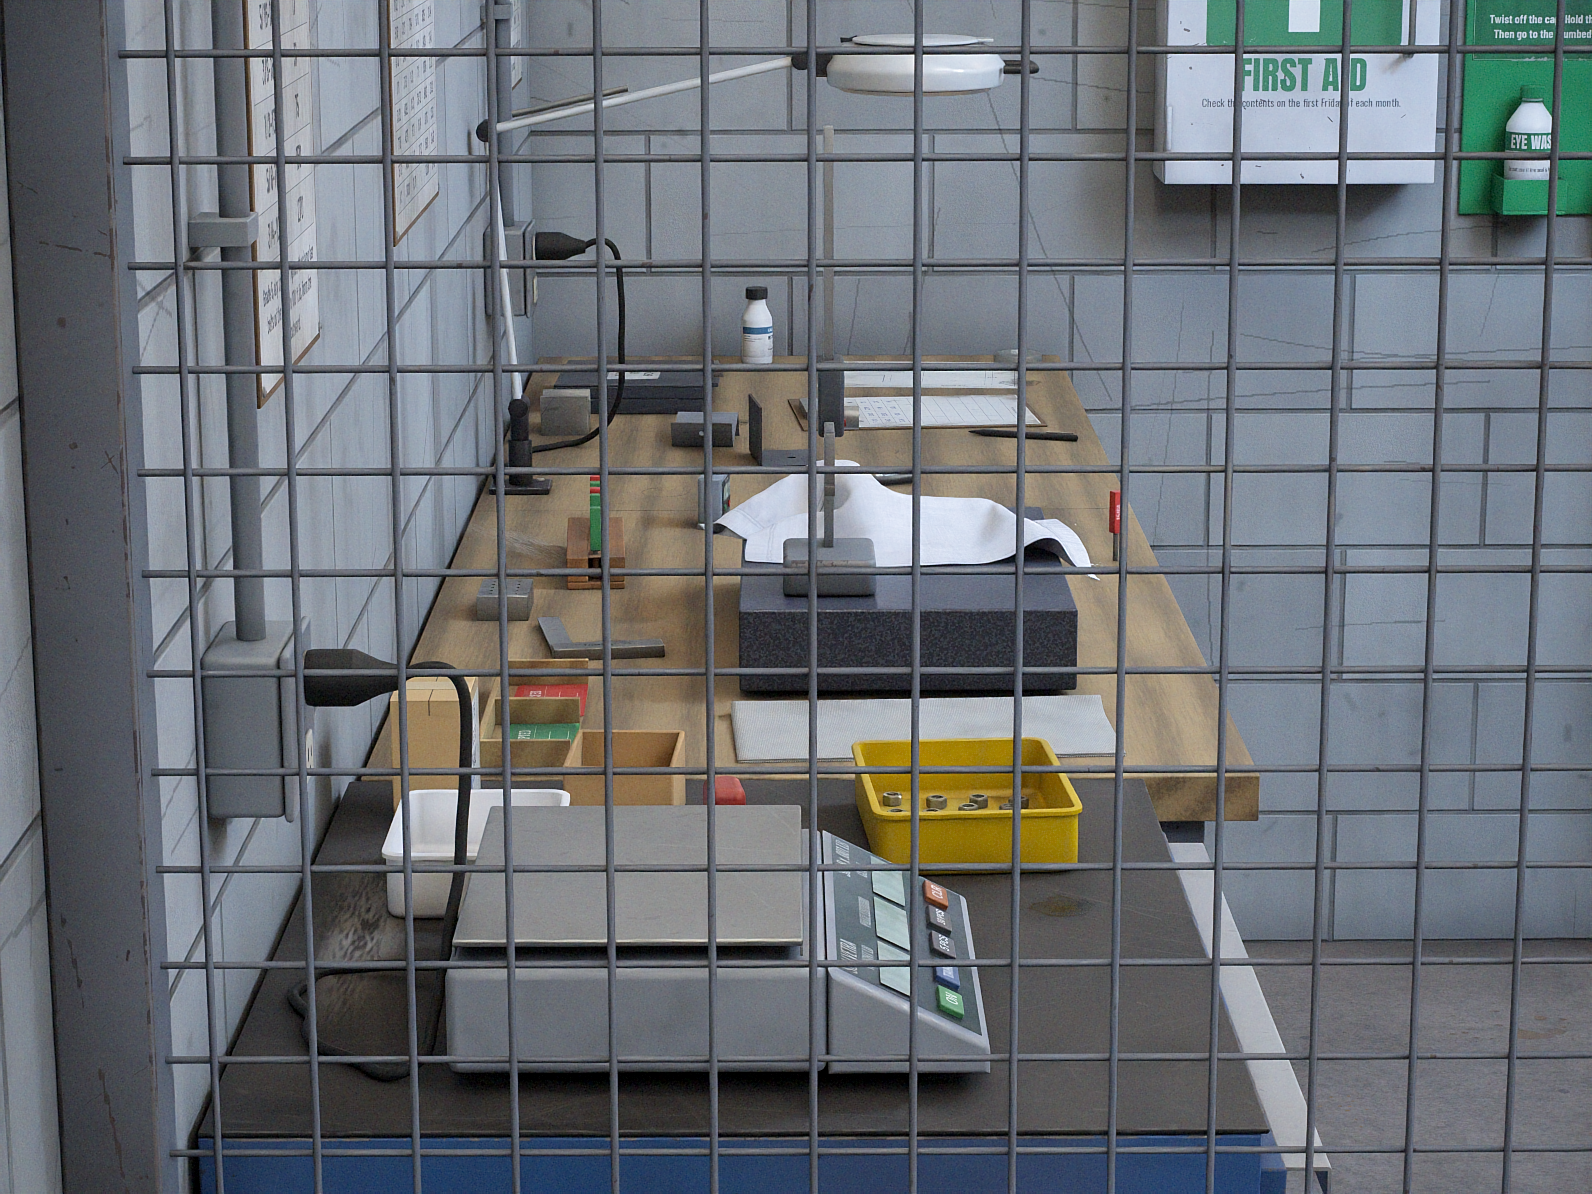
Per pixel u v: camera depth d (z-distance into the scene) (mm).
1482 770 1718
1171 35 4826
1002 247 5036
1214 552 5139
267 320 2405
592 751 2763
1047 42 4969
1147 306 5056
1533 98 4923
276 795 2173
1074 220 5027
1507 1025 4921
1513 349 5070
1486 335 5065
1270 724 5199
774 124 4996
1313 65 4836
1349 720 5198
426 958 2409
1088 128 4997
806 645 3149
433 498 3600
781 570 1694
